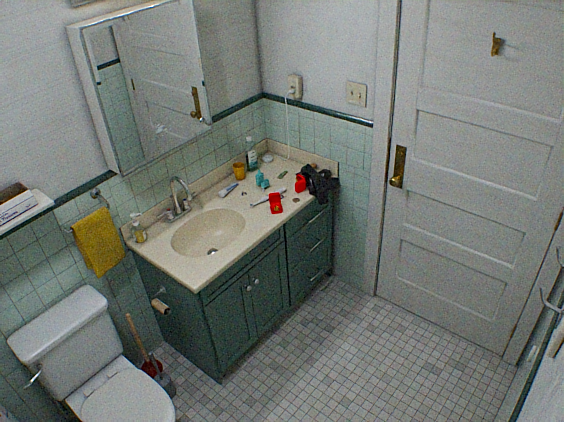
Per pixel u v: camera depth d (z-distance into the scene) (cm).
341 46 214.3
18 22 147.3
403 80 202.4
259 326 254.4
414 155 221.0
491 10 162.5
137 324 250.4
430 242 241.0
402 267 266.4
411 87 201.6
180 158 232.8
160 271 214.6
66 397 201.2
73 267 203.2
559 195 180.4
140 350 259.8
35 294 191.3
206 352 232.4
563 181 176.3
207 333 219.8
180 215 235.3
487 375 239.6
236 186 256.4
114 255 209.9
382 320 277.4
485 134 190.8
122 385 200.8
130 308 241.8
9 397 196.2
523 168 186.7
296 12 220.6
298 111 253.9
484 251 221.9
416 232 244.0
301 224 252.0
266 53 247.9
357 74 216.9
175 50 190.6
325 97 237.3
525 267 208.9
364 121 227.2
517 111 175.3
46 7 153.1
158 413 188.8
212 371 242.9
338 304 290.4
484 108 183.9
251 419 229.4
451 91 191.1
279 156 280.1
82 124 183.1
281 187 247.6
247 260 223.0
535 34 156.4
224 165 259.9
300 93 244.6
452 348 256.3
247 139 256.7
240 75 246.5
